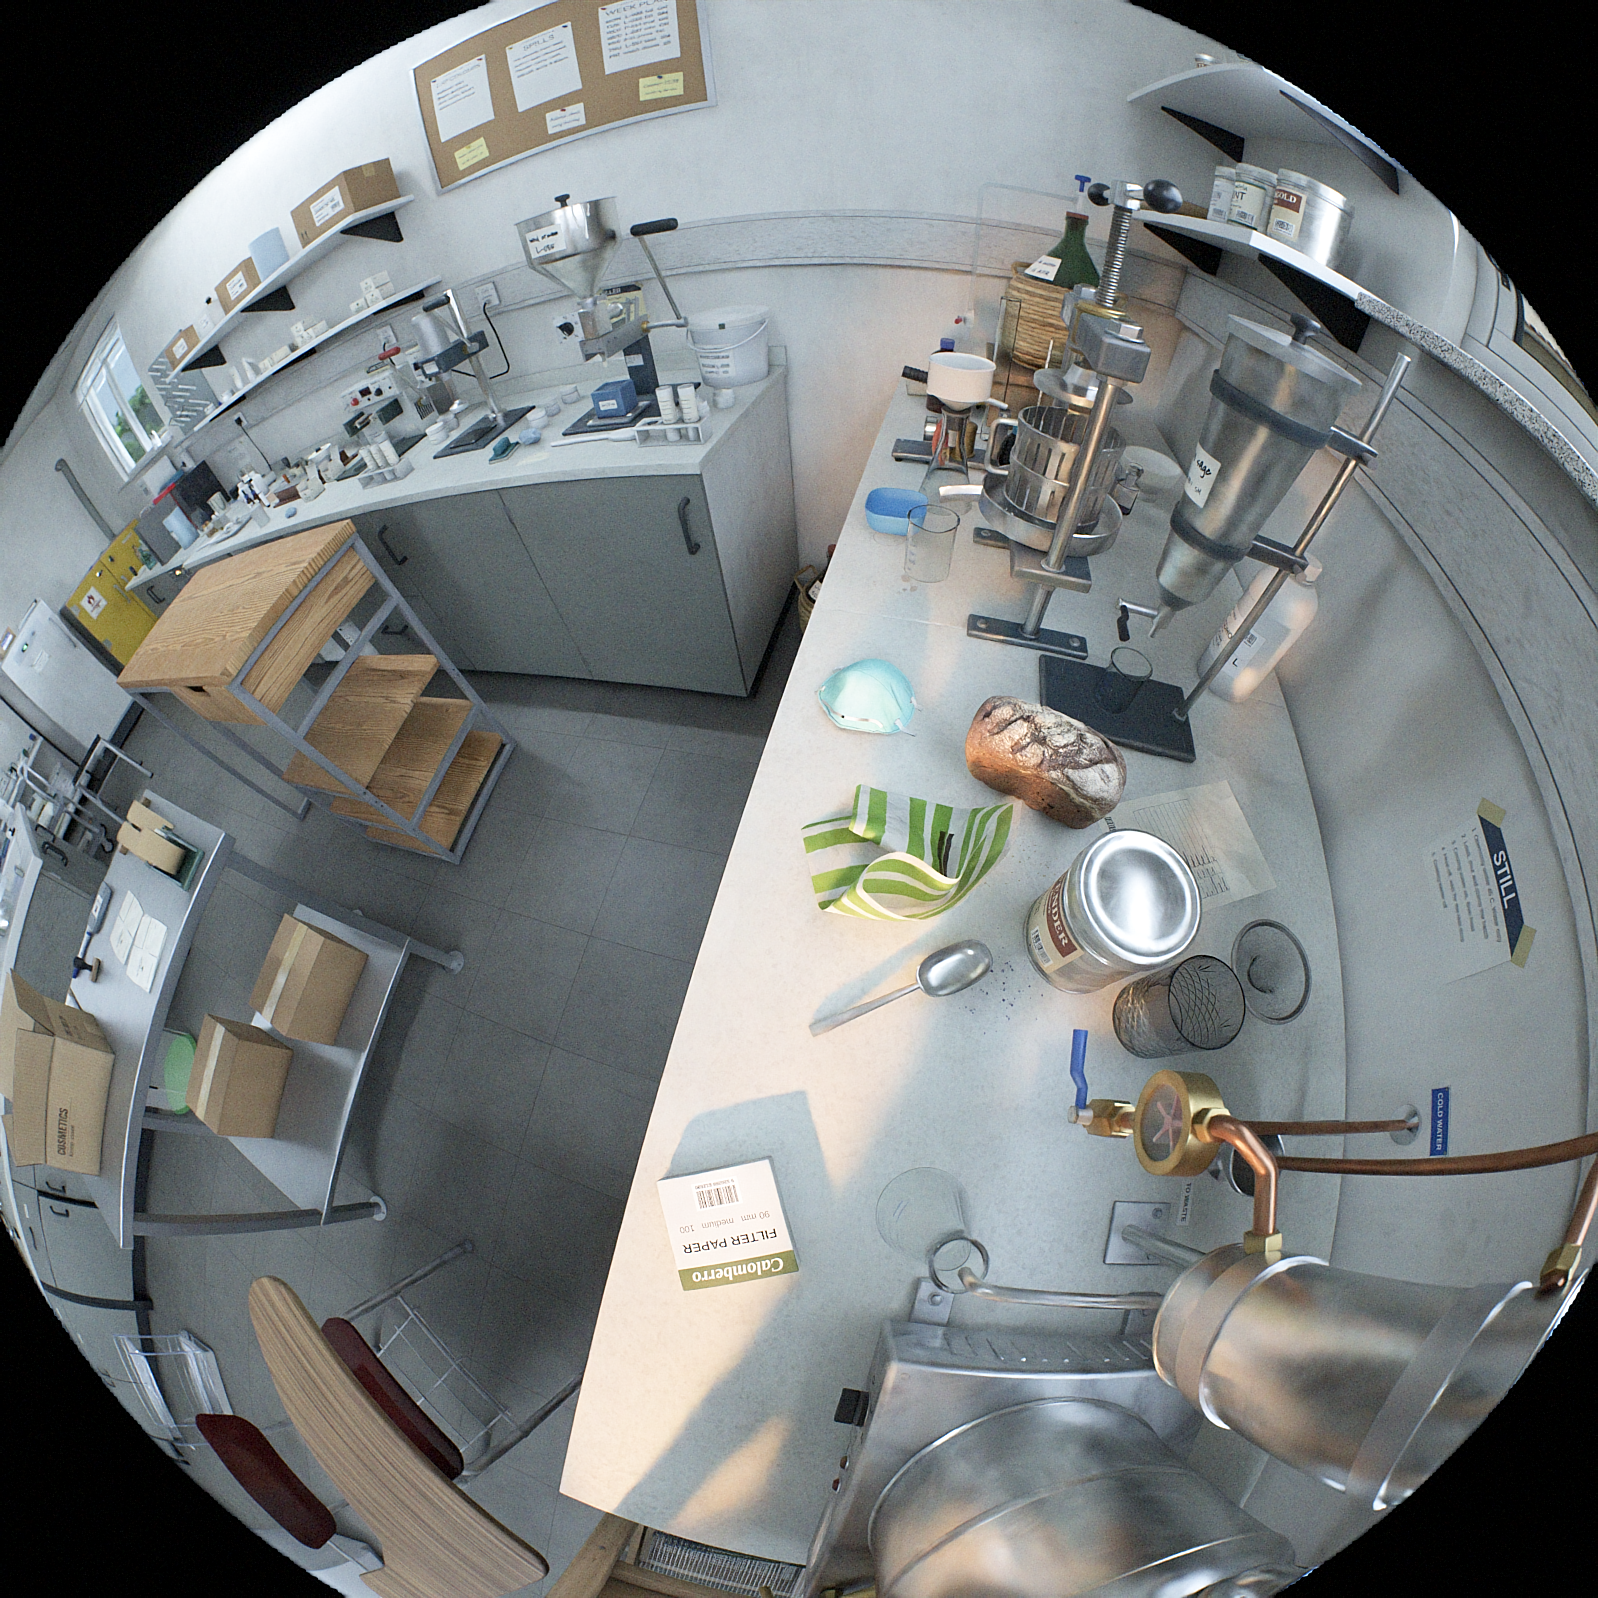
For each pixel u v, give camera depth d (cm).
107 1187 33.2
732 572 131.2
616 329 91.5
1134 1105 41.1
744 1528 24.1
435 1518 26.6
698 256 95.6
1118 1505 11.6
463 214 77.9
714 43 36.8
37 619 109.7
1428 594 34.0
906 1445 23.2
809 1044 45.8
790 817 56.2
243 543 124.9
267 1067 96.0
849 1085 44.0
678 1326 34.6
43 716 152.0
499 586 139.1
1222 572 37.6
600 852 156.1
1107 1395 23.3
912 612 69.7
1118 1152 39.4
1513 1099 17.9
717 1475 27.3
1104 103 37.6
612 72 42.0
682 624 142.3
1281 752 57.4
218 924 149.6
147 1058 47.7
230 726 204.2
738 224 86.6
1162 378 100.4
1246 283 53.8
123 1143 38.5
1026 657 65.3
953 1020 46.1
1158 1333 16.0
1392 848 40.6
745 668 159.6
